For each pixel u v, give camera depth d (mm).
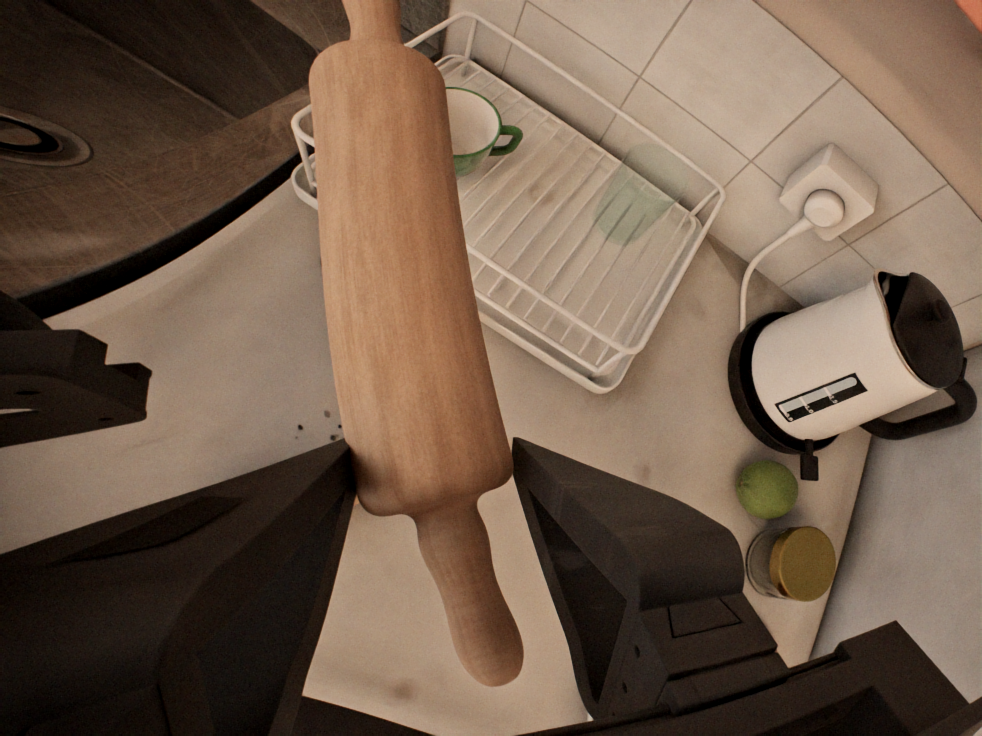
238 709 64
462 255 125
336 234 105
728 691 63
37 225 300
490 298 431
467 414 110
